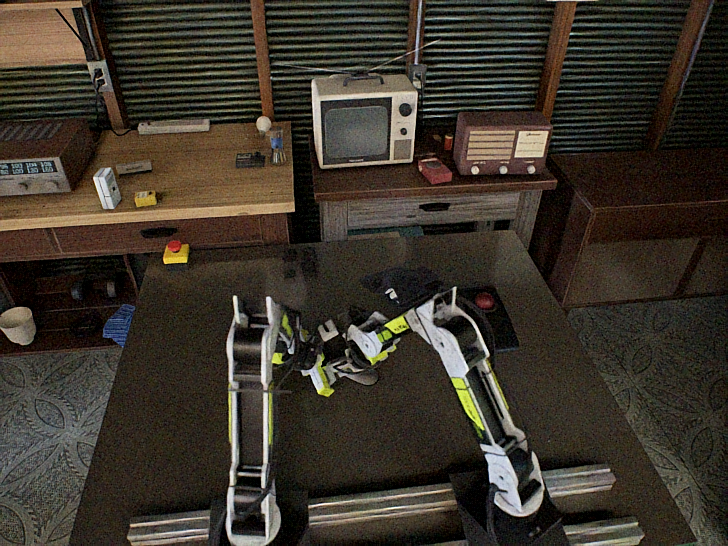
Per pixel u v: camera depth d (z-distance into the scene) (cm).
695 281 234.1
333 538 103.5
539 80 238.1
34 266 258.0
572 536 100.7
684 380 228.9
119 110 214.2
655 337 248.9
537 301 157.6
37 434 204.4
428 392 131.3
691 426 210.6
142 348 141.4
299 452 118.1
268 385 88.0
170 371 135.5
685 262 225.9
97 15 195.1
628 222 207.4
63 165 170.4
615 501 109.7
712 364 236.1
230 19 207.2
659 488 111.9
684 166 227.8
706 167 227.5
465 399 92.8
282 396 129.9
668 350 242.5
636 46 234.0
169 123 214.3
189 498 109.3
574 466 115.9
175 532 99.9
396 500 105.6
